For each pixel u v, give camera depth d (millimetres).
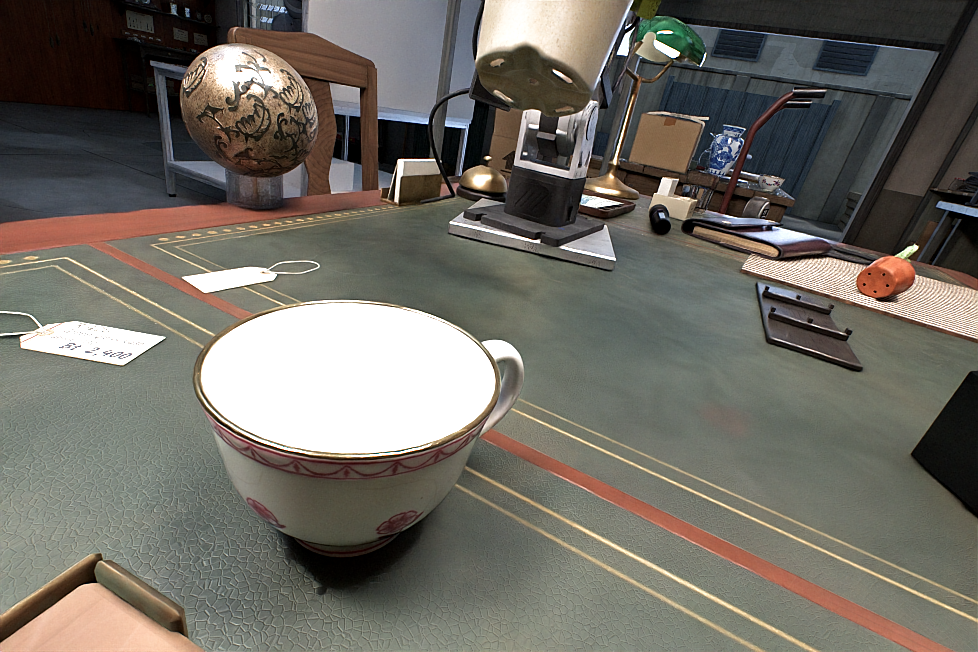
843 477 243
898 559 196
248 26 6642
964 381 251
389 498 120
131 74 6003
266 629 128
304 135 464
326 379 184
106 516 149
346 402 188
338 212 539
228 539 150
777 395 316
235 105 414
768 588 171
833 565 187
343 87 2437
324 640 128
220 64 413
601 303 420
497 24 216
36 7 5152
